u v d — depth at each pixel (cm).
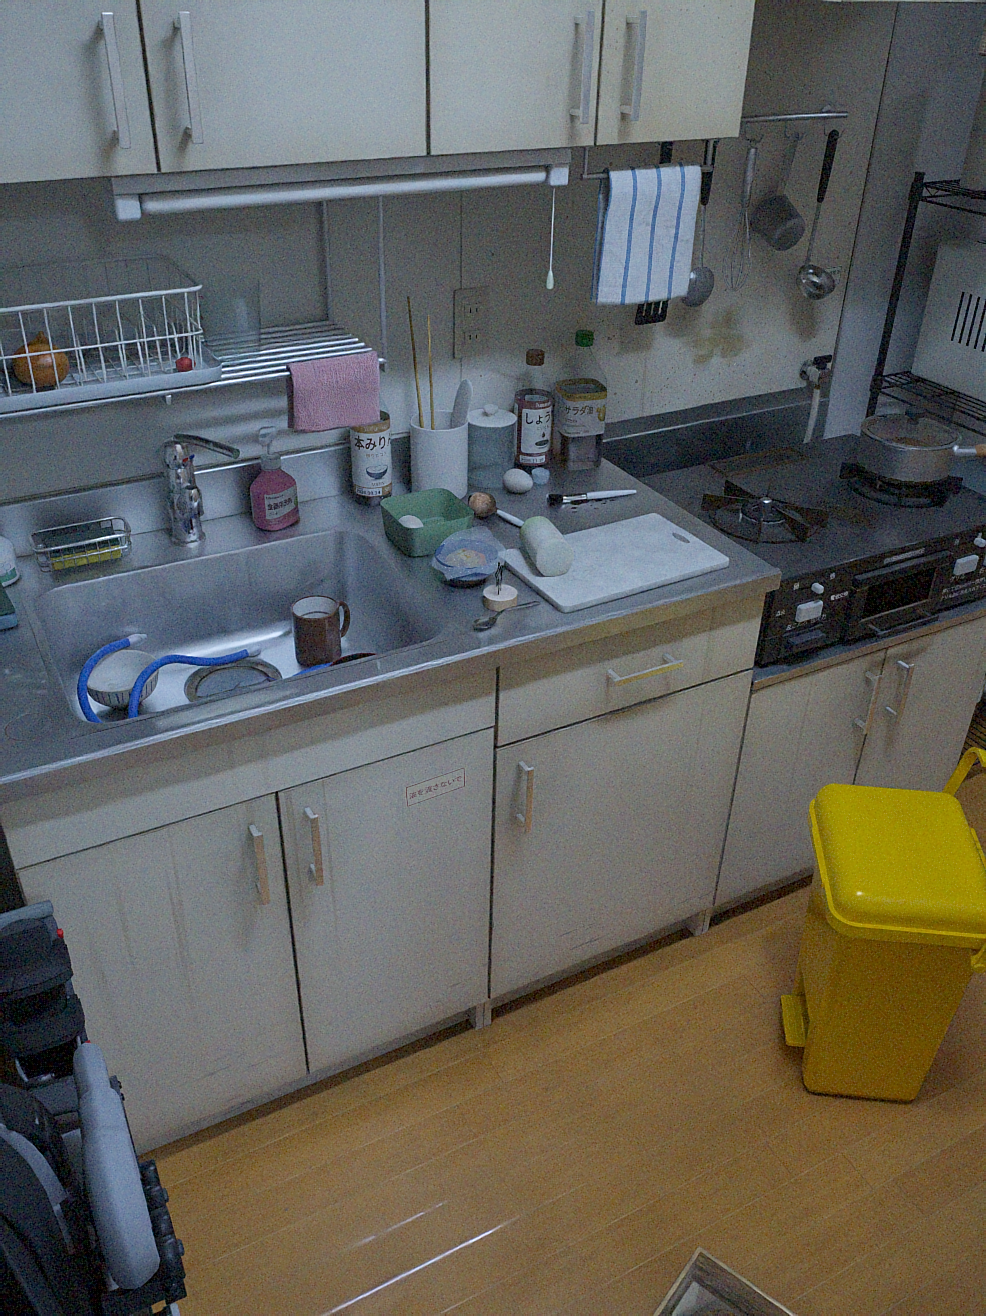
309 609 182.5
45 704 140.8
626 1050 199.4
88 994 152.0
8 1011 127.6
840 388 245.9
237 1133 183.9
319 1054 181.9
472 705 159.9
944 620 206.5
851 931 164.4
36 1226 65.3
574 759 176.2
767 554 188.1
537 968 199.2
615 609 163.8
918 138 221.9
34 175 119.5
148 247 162.7
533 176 150.7
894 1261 167.4
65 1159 79.7
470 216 184.3
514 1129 185.6
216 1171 178.1
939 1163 181.4
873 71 208.3
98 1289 75.6
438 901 177.3
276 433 178.3
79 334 163.8
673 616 167.6
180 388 151.2
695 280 202.1
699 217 205.8
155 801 141.6
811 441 247.0
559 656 163.5
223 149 127.4
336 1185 176.5
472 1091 191.6
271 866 156.6
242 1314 159.3
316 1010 176.2
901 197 227.3
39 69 115.0
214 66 122.7
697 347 220.6
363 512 190.4
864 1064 185.3
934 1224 172.5
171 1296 66.0
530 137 144.4
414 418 192.3
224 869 152.7
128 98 120.2
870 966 171.6
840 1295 163.0
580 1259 167.1
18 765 130.2
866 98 210.6
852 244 226.7
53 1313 61.7
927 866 167.8
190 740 136.9
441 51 133.6
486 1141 183.6
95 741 134.5
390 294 184.3
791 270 222.4
